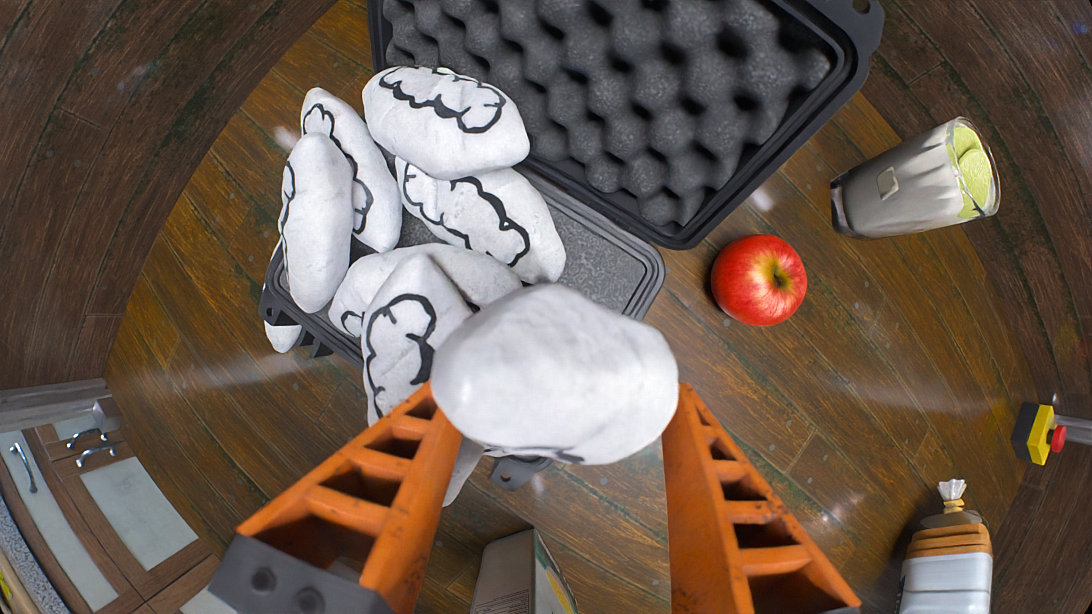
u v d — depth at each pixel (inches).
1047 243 7.34
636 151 6.43
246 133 10.86
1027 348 10.93
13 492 9.53
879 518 10.91
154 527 20.71
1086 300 6.30
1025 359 11.38
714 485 2.75
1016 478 11.22
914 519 10.95
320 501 2.17
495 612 6.95
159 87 7.21
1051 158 5.51
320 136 5.23
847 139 11.39
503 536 10.58
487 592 7.84
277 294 7.84
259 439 10.52
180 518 24.12
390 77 6.31
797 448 10.93
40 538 9.73
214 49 8.18
